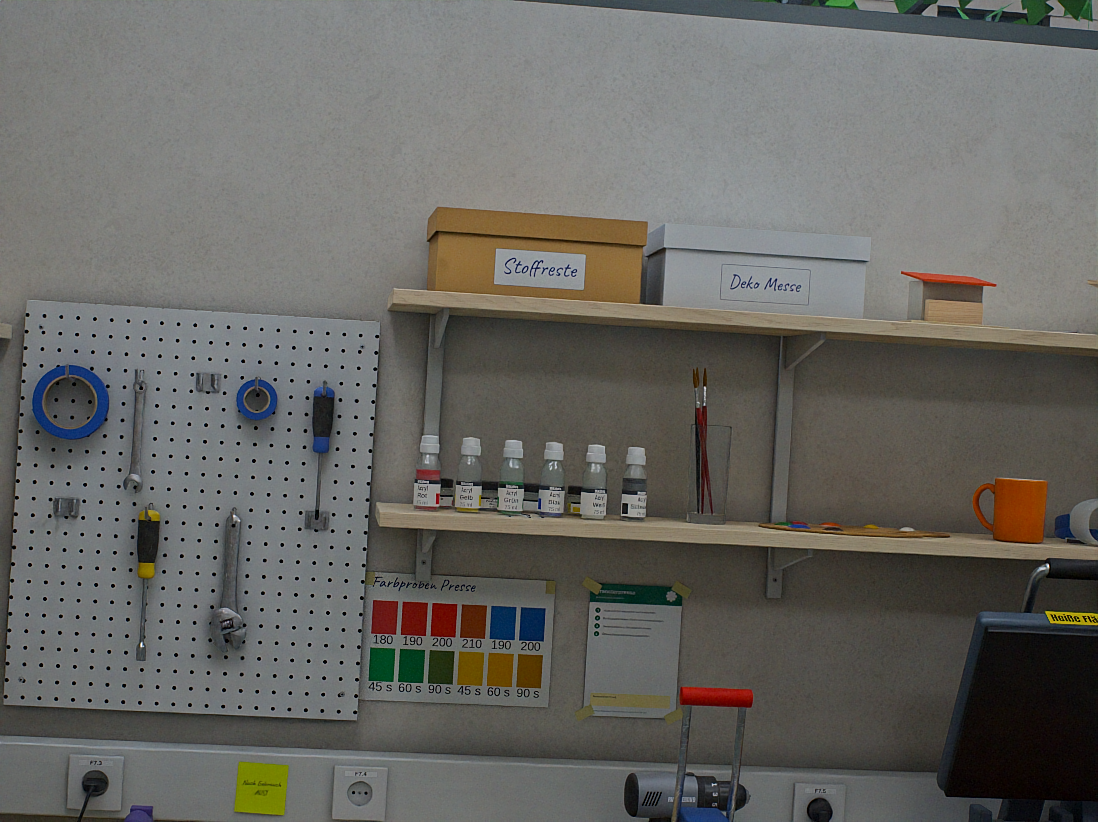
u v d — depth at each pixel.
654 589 3.126
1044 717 2.880
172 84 3.042
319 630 3.047
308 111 3.065
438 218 2.844
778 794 3.093
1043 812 3.141
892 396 3.171
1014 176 3.192
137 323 3.014
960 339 2.914
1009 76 3.191
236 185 3.053
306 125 3.065
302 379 3.042
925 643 3.180
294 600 3.043
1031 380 3.197
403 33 3.081
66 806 2.970
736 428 3.143
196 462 3.025
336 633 3.050
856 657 3.167
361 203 3.075
